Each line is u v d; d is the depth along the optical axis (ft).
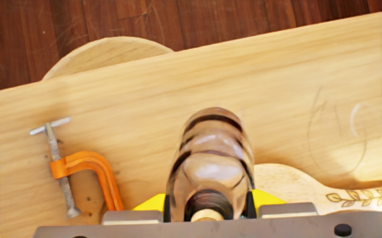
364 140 2.144
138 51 2.971
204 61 2.012
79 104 1.903
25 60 4.273
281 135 2.065
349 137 2.129
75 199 1.883
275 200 0.883
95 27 4.412
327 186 2.097
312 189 2.041
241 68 2.043
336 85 2.128
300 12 4.825
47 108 1.877
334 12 4.902
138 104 1.950
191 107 1.992
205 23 4.622
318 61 2.116
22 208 1.840
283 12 4.788
